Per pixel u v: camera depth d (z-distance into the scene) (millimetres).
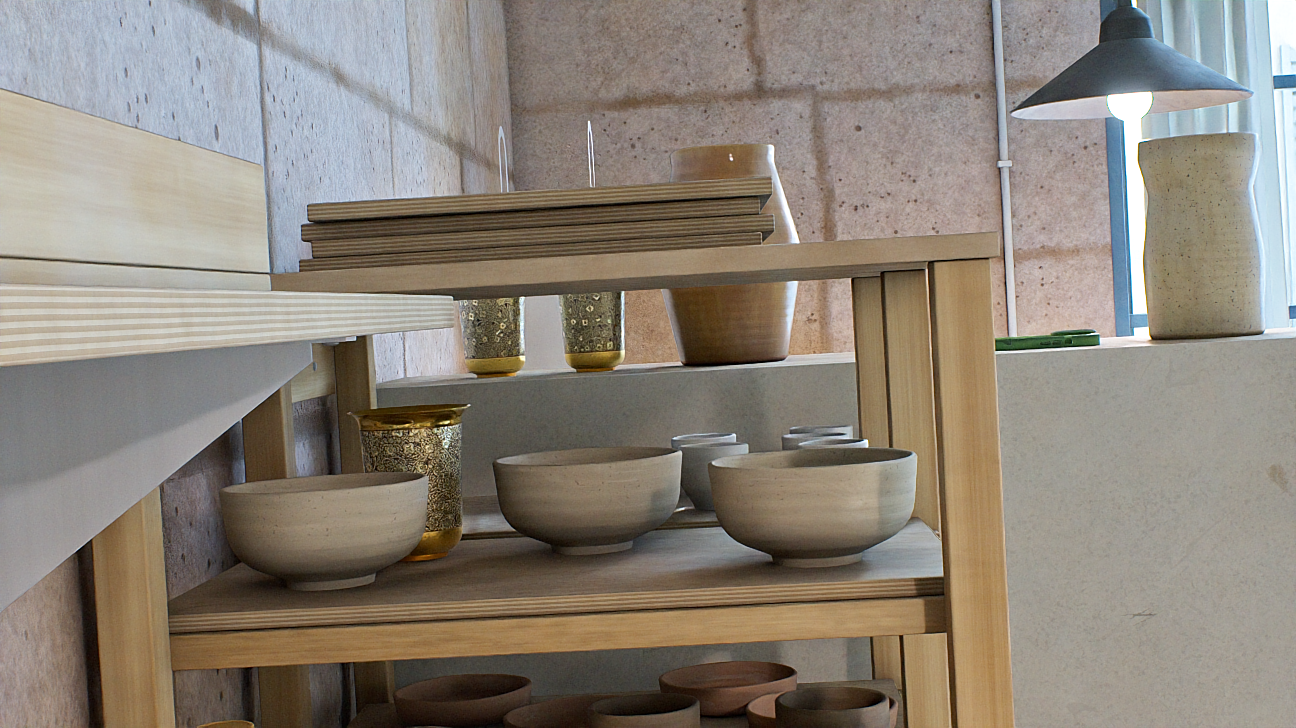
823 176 3580
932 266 1084
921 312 1433
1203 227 1964
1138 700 1874
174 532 1327
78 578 1125
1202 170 1962
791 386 1877
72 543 903
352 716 1864
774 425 1879
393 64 2313
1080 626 1874
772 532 1168
